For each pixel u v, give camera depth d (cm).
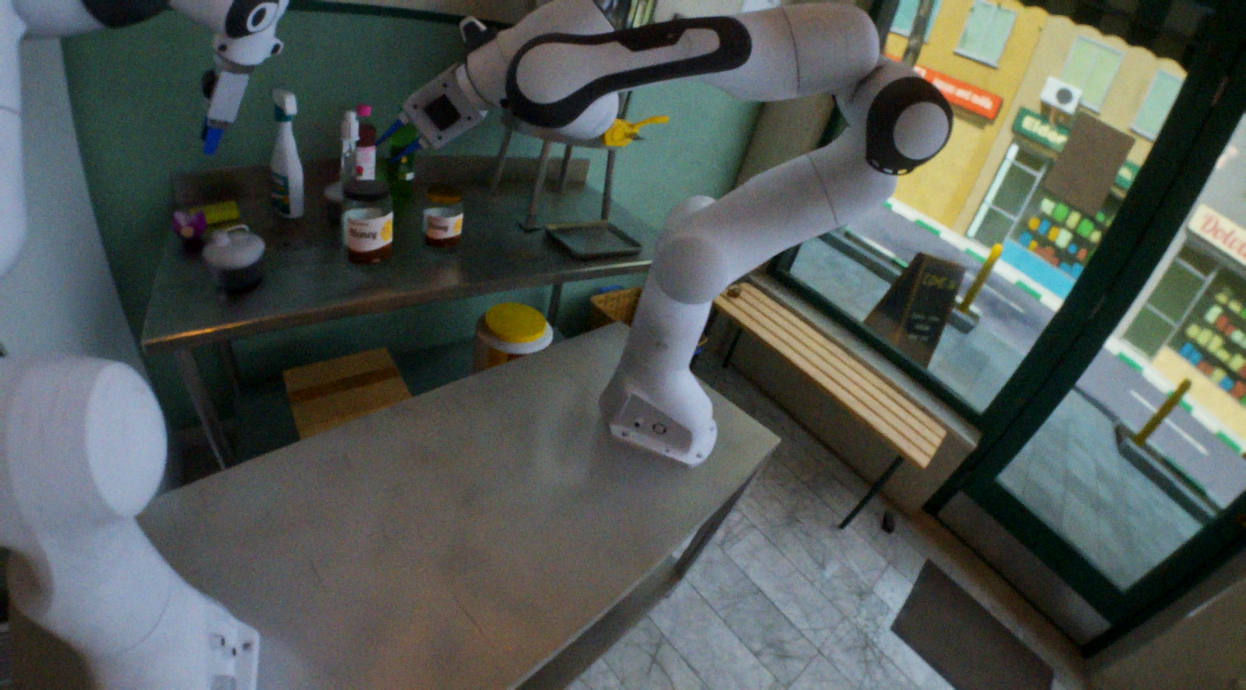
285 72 81.0
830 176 54.7
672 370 74.4
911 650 121.6
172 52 62.5
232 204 81.4
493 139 125.9
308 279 71.9
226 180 84.1
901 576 146.8
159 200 76.0
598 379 90.2
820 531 157.6
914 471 169.6
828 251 459.3
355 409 103.6
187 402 104.1
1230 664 73.8
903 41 980.0
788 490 171.3
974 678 113.7
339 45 85.3
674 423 76.4
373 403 106.9
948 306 234.1
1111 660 107.7
